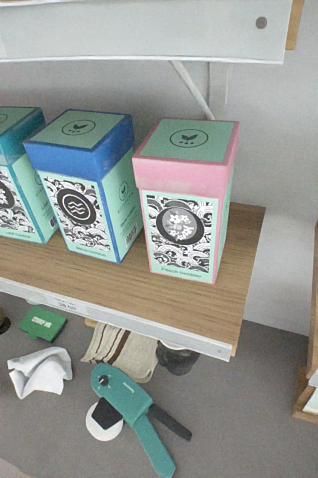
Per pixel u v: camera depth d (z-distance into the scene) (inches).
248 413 24.19
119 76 18.08
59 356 28.24
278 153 17.83
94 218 16.04
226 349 14.34
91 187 14.56
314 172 17.80
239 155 18.77
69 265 18.39
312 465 21.20
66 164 14.09
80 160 13.58
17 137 15.88
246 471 21.41
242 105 16.75
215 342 14.18
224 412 24.42
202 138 12.99
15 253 19.50
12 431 24.61
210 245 14.51
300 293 24.86
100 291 16.85
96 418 23.47
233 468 21.64
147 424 23.07
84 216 16.26
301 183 18.55
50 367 26.24
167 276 17.16
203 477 21.43
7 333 31.12
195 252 15.16
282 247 22.36
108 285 17.08
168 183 12.73
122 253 18.04
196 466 21.98
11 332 31.17
